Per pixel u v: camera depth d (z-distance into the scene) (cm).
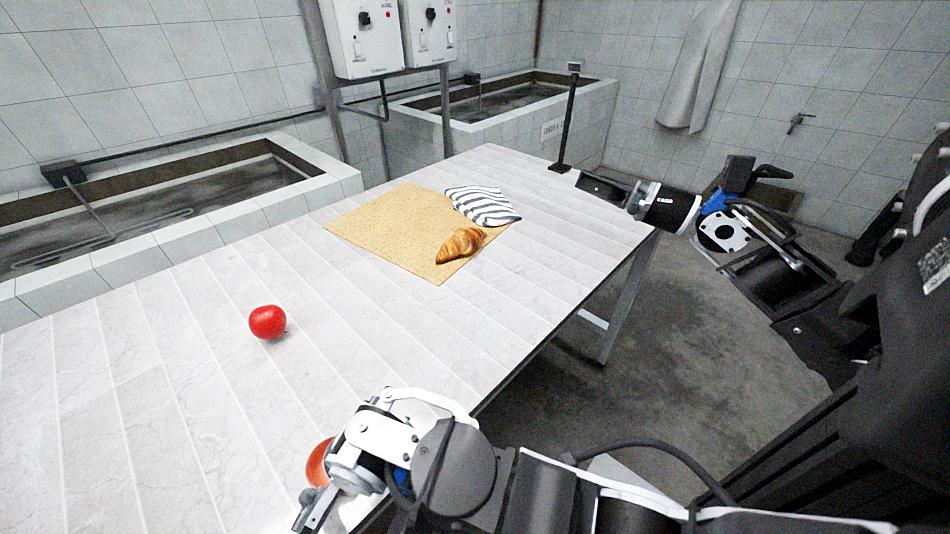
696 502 41.1
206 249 109.4
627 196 44.5
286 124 186.1
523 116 196.9
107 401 52.9
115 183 140.9
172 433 48.8
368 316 65.7
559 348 155.7
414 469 24.4
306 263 79.1
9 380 56.2
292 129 189.4
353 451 26.1
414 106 227.5
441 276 74.0
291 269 77.4
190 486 43.5
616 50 260.6
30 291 85.2
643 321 167.2
